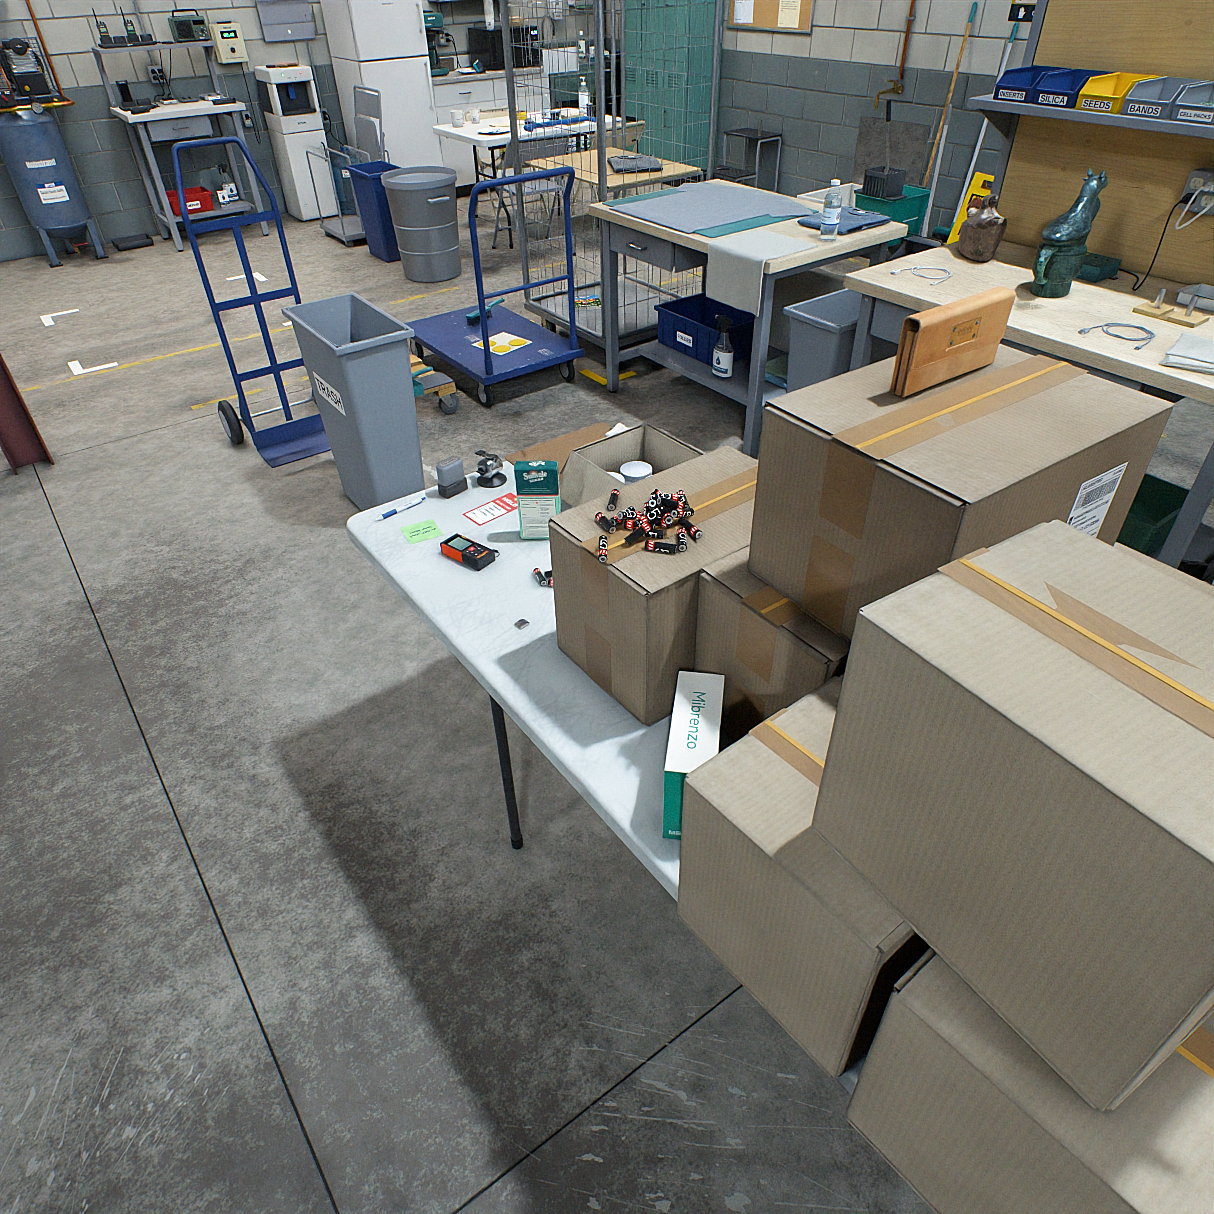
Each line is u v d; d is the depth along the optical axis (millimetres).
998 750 625
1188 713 603
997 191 2917
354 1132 1599
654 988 1806
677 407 4038
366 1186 1529
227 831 2153
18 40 5392
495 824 2151
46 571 3080
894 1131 856
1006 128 2796
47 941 1924
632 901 1970
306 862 2074
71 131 6082
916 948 875
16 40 5386
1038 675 637
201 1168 1558
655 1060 1690
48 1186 1541
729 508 1390
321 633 2766
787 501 1112
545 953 1874
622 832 1248
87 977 1854
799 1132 1582
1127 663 645
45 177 5760
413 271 5585
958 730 653
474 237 3539
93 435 3943
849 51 6118
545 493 1762
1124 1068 629
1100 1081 655
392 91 6614
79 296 5553
